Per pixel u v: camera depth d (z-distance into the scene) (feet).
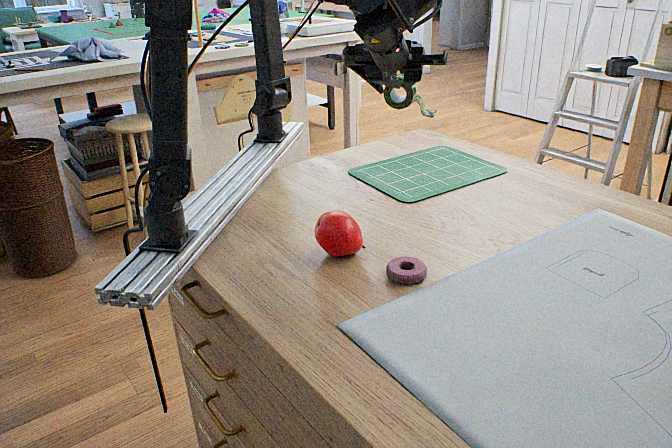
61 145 14.269
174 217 2.738
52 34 11.935
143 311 3.187
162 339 6.932
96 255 8.926
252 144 4.308
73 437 5.520
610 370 2.060
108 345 6.843
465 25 25.561
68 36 11.491
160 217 2.703
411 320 2.375
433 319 2.378
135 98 10.860
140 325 7.205
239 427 3.281
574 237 3.006
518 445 1.761
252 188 3.653
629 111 8.235
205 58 8.645
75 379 6.294
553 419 1.854
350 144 11.340
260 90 4.151
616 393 1.952
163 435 5.532
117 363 6.535
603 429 1.807
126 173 9.223
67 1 25.019
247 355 2.835
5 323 7.295
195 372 3.885
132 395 6.050
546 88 14.507
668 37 6.833
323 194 3.628
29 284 8.170
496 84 15.765
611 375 2.035
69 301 7.742
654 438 1.764
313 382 2.052
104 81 8.031
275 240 3.069
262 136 4.340
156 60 2.391
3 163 7.372
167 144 2.567
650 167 9.421
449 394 1.975
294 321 2.395
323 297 2.555
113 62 8.073
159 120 2.510
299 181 3.842
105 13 25.984
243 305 2.512
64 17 19.108
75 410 5.856
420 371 2.086
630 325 2.300
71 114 14.130
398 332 2.302
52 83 7.423
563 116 8.916
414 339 2.259
